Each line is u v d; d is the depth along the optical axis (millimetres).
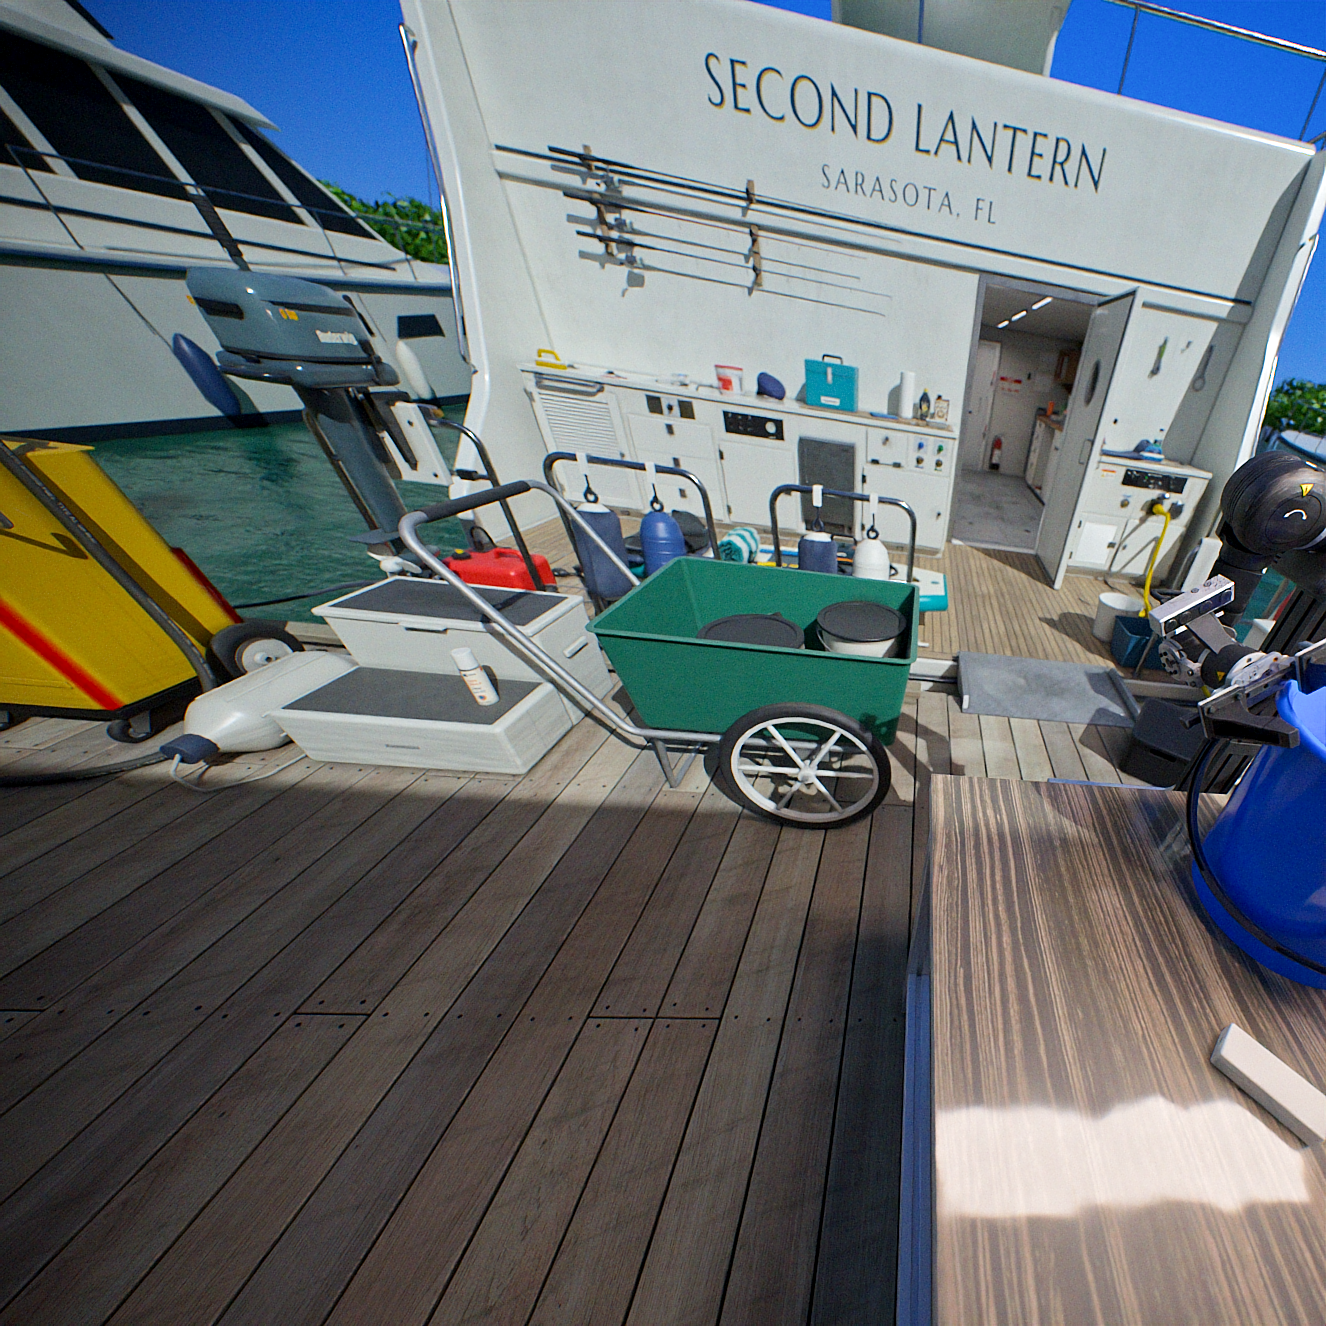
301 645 1712
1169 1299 322
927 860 762
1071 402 3661
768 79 2641
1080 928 535
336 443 1656
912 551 2161
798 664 1221
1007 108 2739
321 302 1502
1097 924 542
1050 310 4308
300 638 1841
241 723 1377
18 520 1182
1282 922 491
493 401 2895
